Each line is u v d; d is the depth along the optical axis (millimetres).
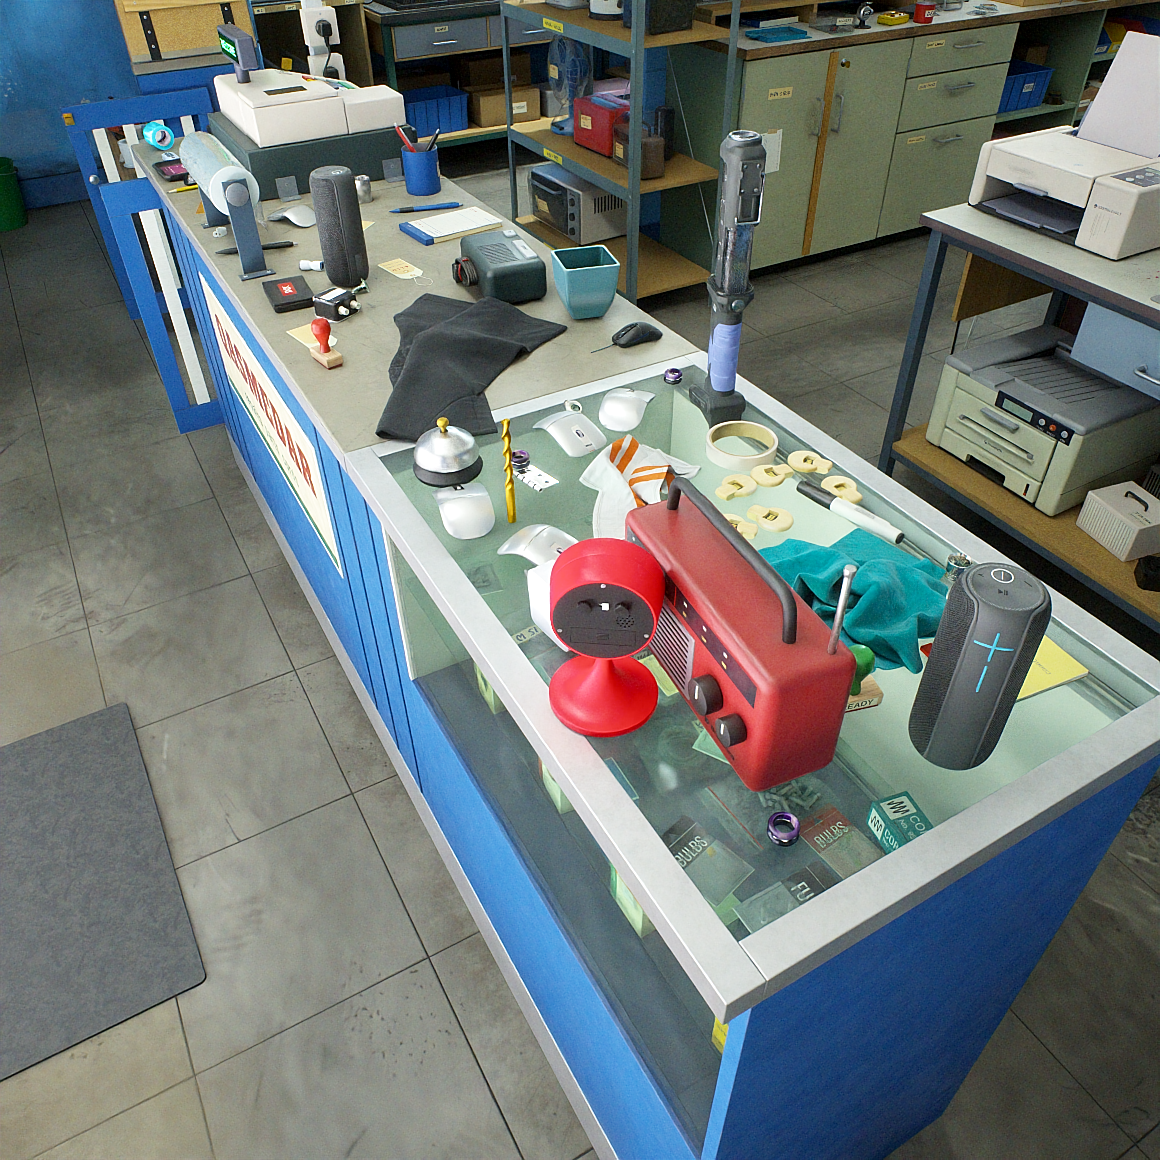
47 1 4242
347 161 1943
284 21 4736
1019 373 2296
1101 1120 1409
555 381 1306
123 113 2964
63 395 3183
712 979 647
